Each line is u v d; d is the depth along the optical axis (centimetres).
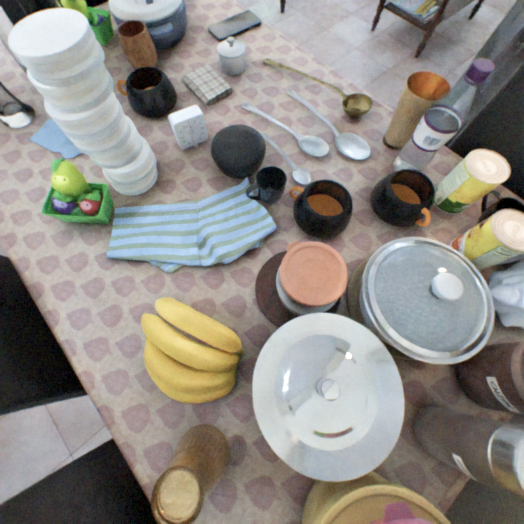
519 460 24.7
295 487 38.4
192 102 66.2
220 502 37.8
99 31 70.3
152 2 66.2
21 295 59.3
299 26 199.4
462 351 36.2
